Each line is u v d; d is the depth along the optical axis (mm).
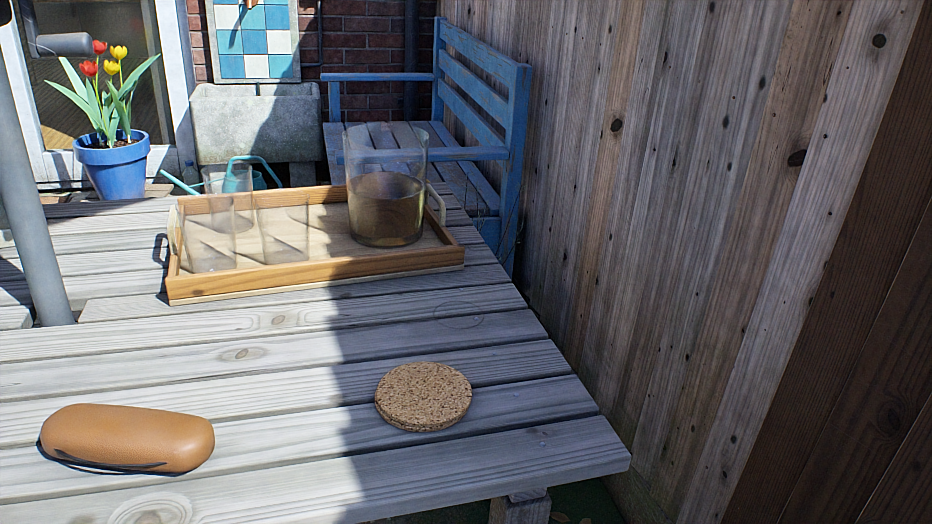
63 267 844
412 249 863
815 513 843
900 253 699
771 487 932
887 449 732
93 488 520
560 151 1650
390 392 635
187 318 752
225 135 2670
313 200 1057
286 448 573
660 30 1143
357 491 533
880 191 710
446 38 2429
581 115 1508
